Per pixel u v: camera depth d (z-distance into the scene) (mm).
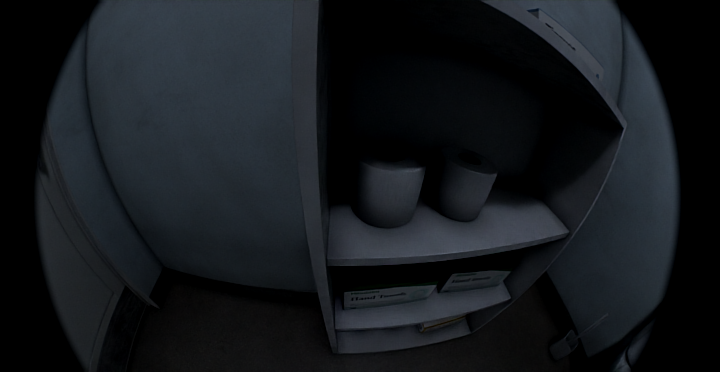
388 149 306
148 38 172
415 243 280
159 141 334
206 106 315
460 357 578
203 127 340
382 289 425
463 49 273
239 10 212
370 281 439
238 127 354
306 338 656
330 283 335
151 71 226
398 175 246
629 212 261
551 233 296
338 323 445
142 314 480
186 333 530
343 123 364
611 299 273
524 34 100
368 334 677
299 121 137
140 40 163
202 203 460
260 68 292
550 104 322
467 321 697
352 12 170
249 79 301
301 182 168
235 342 578
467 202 297
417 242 281
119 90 210
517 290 459
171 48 214
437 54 287
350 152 400
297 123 138
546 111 336
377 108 350
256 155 396
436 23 169
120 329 292
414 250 269
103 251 300
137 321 426
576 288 525
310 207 184
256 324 667
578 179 274
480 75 305
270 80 308
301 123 138
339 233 289
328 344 645
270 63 289
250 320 676
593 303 380
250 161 403
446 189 311
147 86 243
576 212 281
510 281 501
